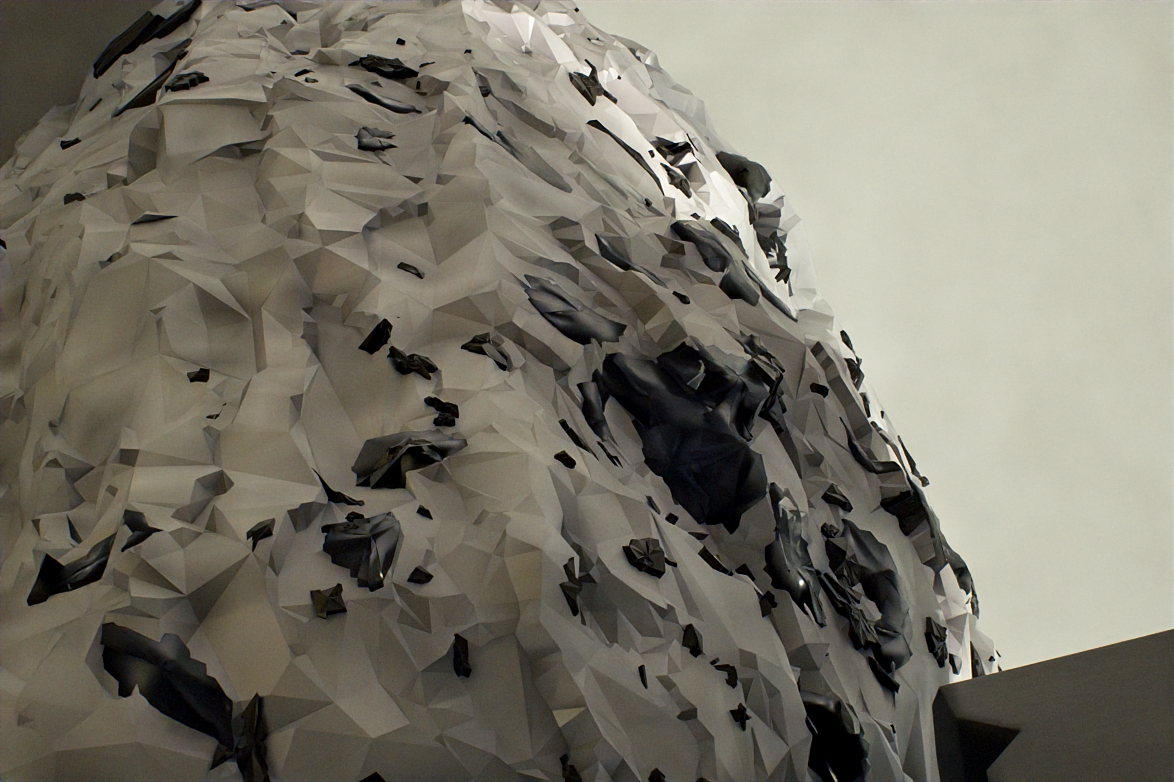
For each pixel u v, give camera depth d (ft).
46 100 0.521
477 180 0.343
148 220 0.341
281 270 0.321
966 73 0.522
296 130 0.356
